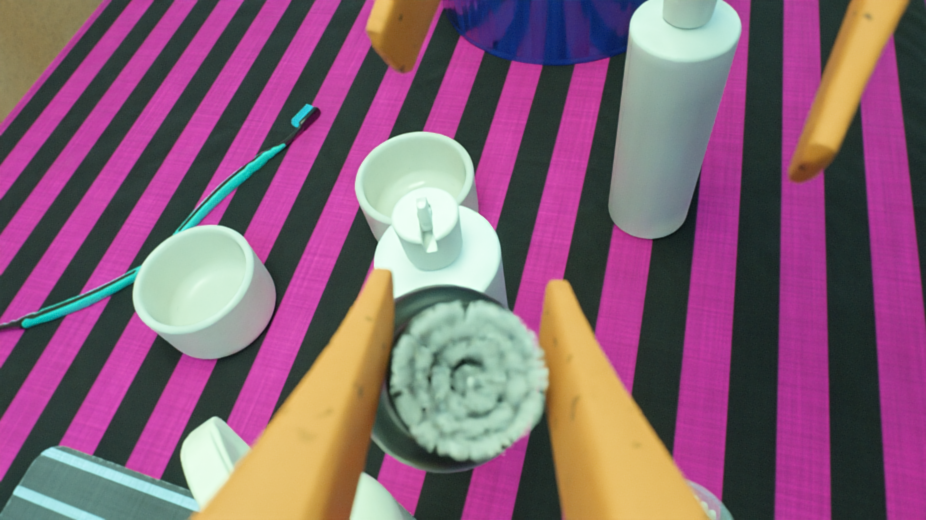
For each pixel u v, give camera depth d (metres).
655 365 0.446
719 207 0.507
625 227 0.499
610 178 0.538
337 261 0.532
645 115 0.395
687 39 0.351
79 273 0.565
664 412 0.428
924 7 0.592
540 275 0.497
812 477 0.393
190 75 0.692
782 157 0.524
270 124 0.632
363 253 0.533
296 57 0.683
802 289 0.460
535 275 0.498
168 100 0.675
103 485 0.454
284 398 0.472
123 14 0.775
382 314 0.090
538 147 0.567
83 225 0.596
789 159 0.522
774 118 0.547
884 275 0.457
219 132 0.637
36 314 0.533
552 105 0.592
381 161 0.523
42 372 0.515
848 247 0.473
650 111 0.390
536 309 0.482
